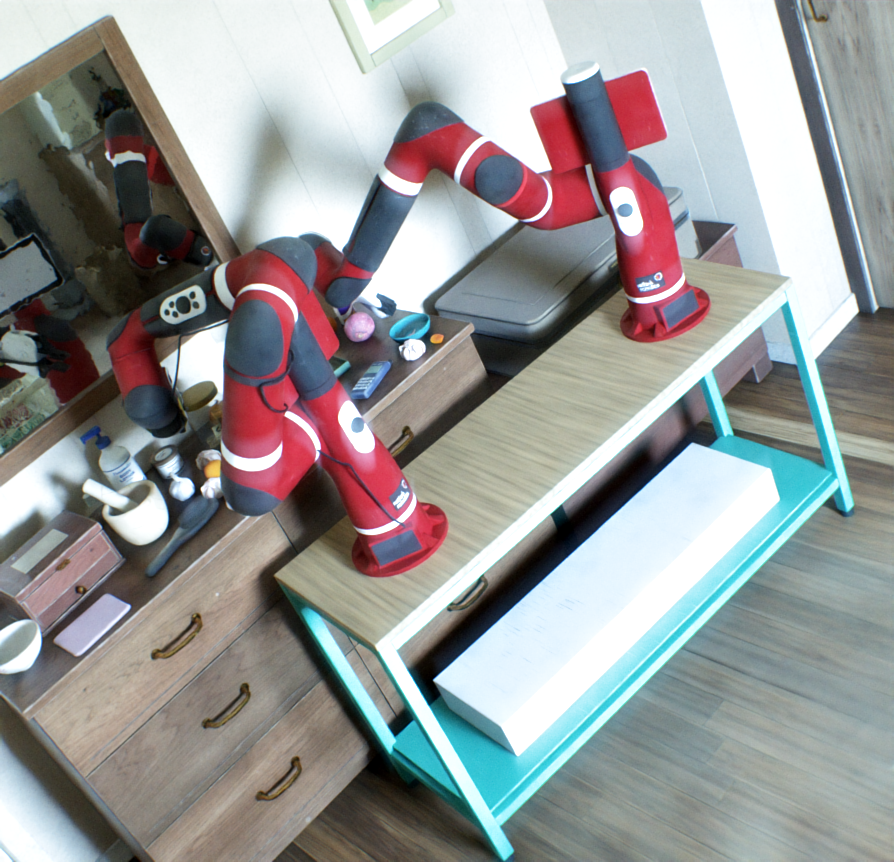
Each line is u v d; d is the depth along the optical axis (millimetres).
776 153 3393
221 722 2622
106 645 2444
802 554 3058
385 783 2995
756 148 3333
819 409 2914
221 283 2127
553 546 3237
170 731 2591
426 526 2484
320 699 2834
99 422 2860
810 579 2981
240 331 1971
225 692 2663
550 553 3235
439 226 3392
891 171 3382
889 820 2385
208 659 2619
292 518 2691
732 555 2933
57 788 2961
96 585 2608
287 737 2793
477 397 2970
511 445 2647
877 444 3268
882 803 2421
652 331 2769
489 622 3138
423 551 2454
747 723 2714
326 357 2378
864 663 2715
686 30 3180
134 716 2529
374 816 2924
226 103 2914
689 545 2867
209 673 2627
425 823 2846
